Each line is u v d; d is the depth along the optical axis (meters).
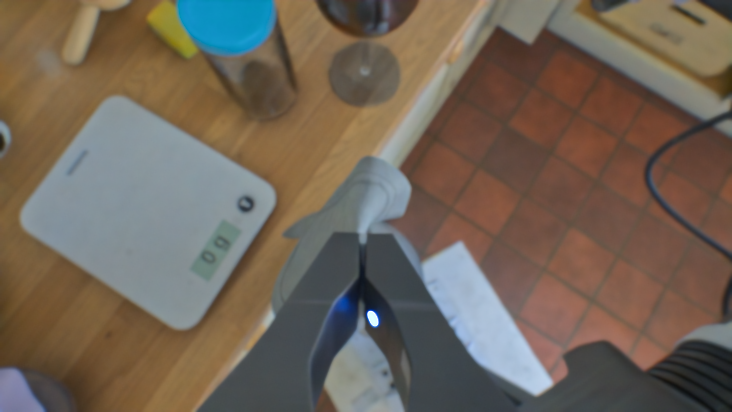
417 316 0.132
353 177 0.205
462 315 0.915
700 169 1.459
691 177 1.454
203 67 0.542
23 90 0.537
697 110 1.469
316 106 0.533
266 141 0.525
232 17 0.375
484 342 0.905
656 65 1.347
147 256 0.482
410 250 0.411
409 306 0.134
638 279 1.394
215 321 0.487
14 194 0.513
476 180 1.452
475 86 1.512
